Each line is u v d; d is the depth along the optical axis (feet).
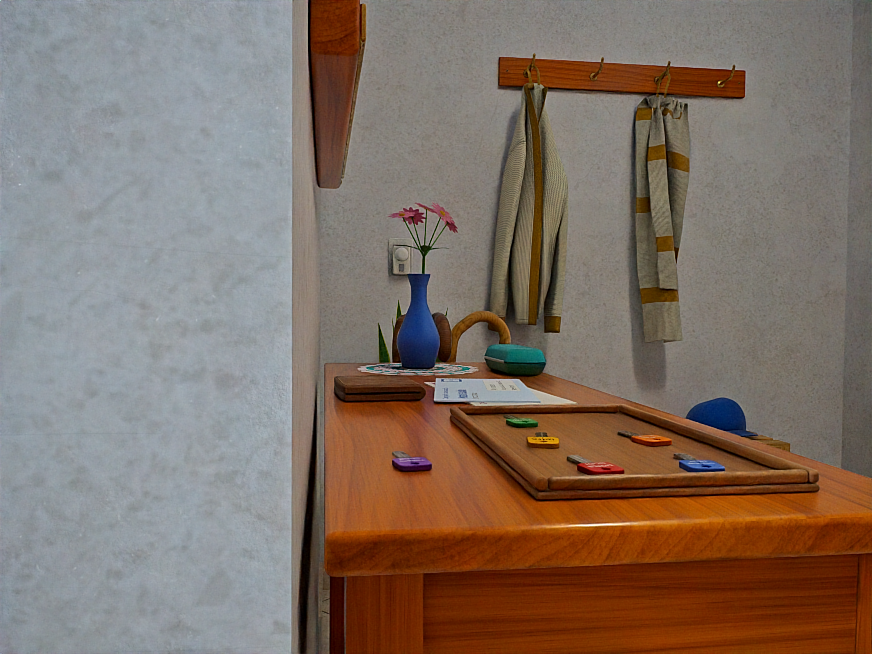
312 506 2.695
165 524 0.894
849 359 8.507
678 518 1.252
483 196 7.929
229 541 0.906
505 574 1.287
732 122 8.305
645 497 1.387
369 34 7.700
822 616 1.377
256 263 0.899
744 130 8.329
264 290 0.902
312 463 2.660
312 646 2.813
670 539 1.234
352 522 1.214
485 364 4.352
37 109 0.858
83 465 0.878
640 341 8.236
